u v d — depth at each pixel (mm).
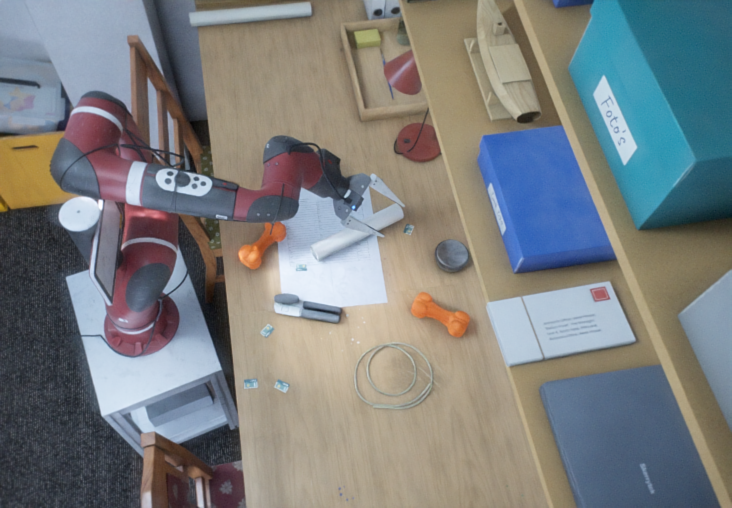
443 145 1352
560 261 1212
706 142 640
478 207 1287
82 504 2372
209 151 2501
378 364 1864
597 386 1108
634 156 732
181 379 1943
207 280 2568
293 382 1829
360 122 2258
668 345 684
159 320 1951
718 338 643
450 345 1901
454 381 1853
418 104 2239
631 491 1034
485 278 1216
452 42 1484
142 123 1928
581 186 1235
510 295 1203
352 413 1797
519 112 1302
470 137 1365
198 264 2822
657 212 716
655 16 715
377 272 1996
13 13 2509
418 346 1895
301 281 1970
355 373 1843
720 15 720
